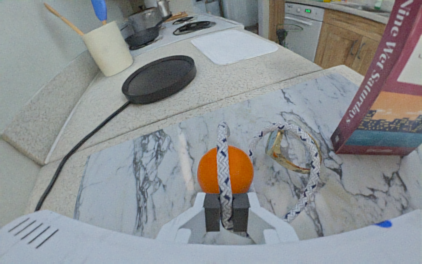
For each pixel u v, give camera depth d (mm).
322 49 1317
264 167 152
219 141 94
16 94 188
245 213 74
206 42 460
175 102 260
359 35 887
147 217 135
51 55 295
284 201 125
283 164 130
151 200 147
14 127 165
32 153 192
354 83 219
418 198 85
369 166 124
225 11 3555
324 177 131
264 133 144
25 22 207
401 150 112
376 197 103
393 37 61
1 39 151
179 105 252
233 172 116
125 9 1133
